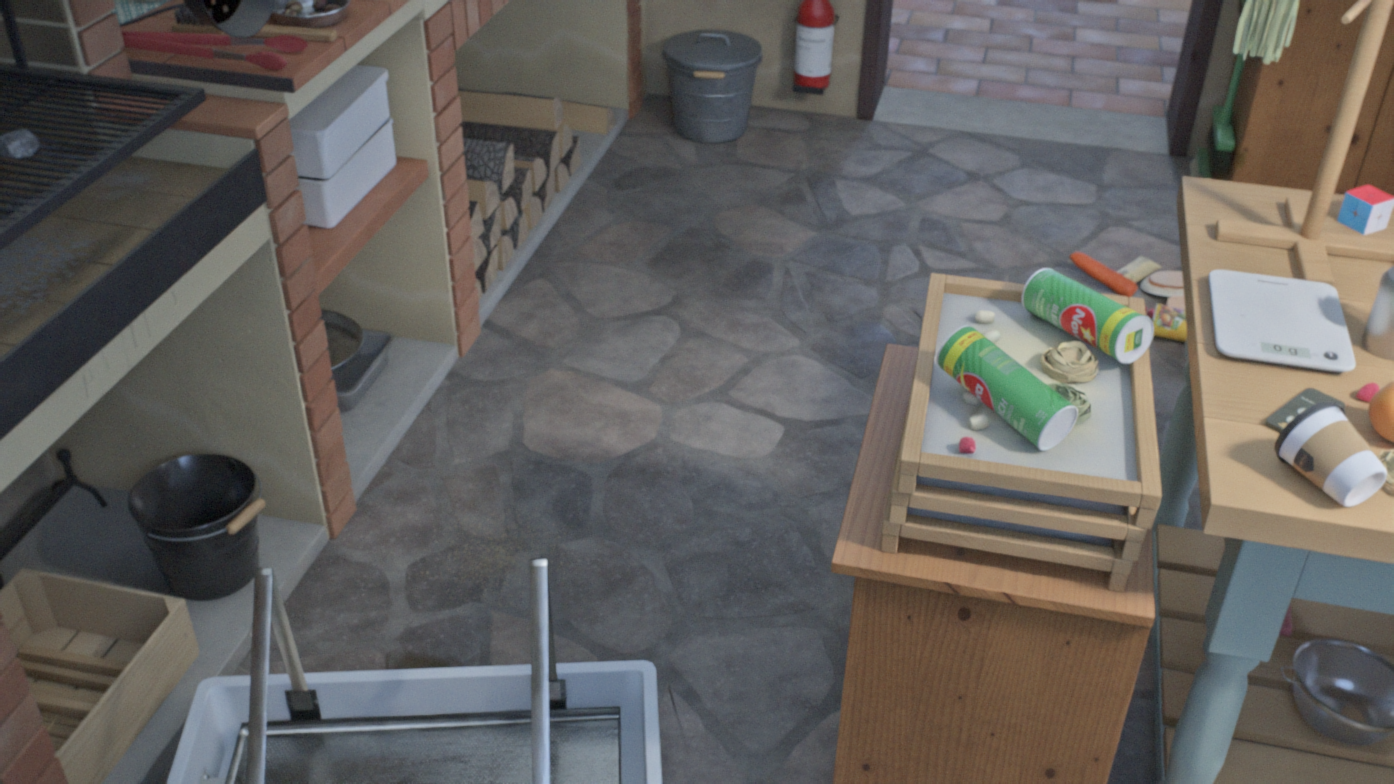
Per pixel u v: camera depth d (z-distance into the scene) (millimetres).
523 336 3239
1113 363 1829
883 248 3631
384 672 2169
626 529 2684
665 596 2536
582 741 2178
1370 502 1535
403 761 2138
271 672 2361
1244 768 1989
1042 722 1785
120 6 2420
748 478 2823
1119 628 1666
